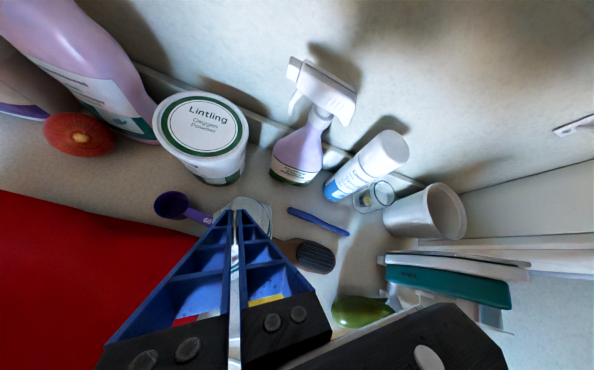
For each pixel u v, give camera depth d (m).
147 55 0.278
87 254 0.222
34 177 0.271
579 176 0.309
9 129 0.276
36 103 0.262
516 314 0.666
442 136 0.318
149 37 0.251
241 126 0.280
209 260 0.069
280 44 0.229
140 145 0.335
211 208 0.349
